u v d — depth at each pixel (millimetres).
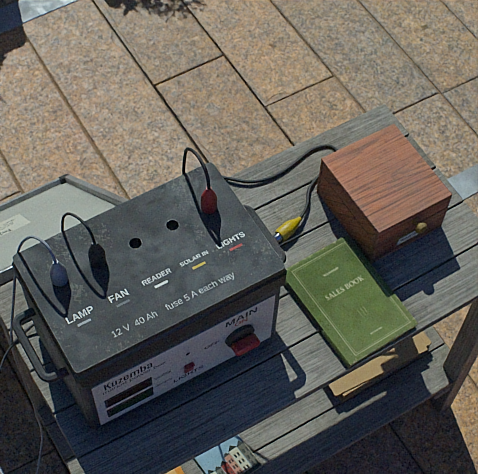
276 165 1847
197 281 1454
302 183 1829
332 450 2026
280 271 1470
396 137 1763
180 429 1588
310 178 1834
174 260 1470
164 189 1532
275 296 1530
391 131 1770
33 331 1667
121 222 1500
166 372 1530
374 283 1712
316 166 1848
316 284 1708
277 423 2053
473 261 1756
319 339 1674
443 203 1714
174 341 1455
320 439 2037
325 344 1669
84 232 1490
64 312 1423
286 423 2054
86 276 1453
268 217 1791
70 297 1435
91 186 2270
